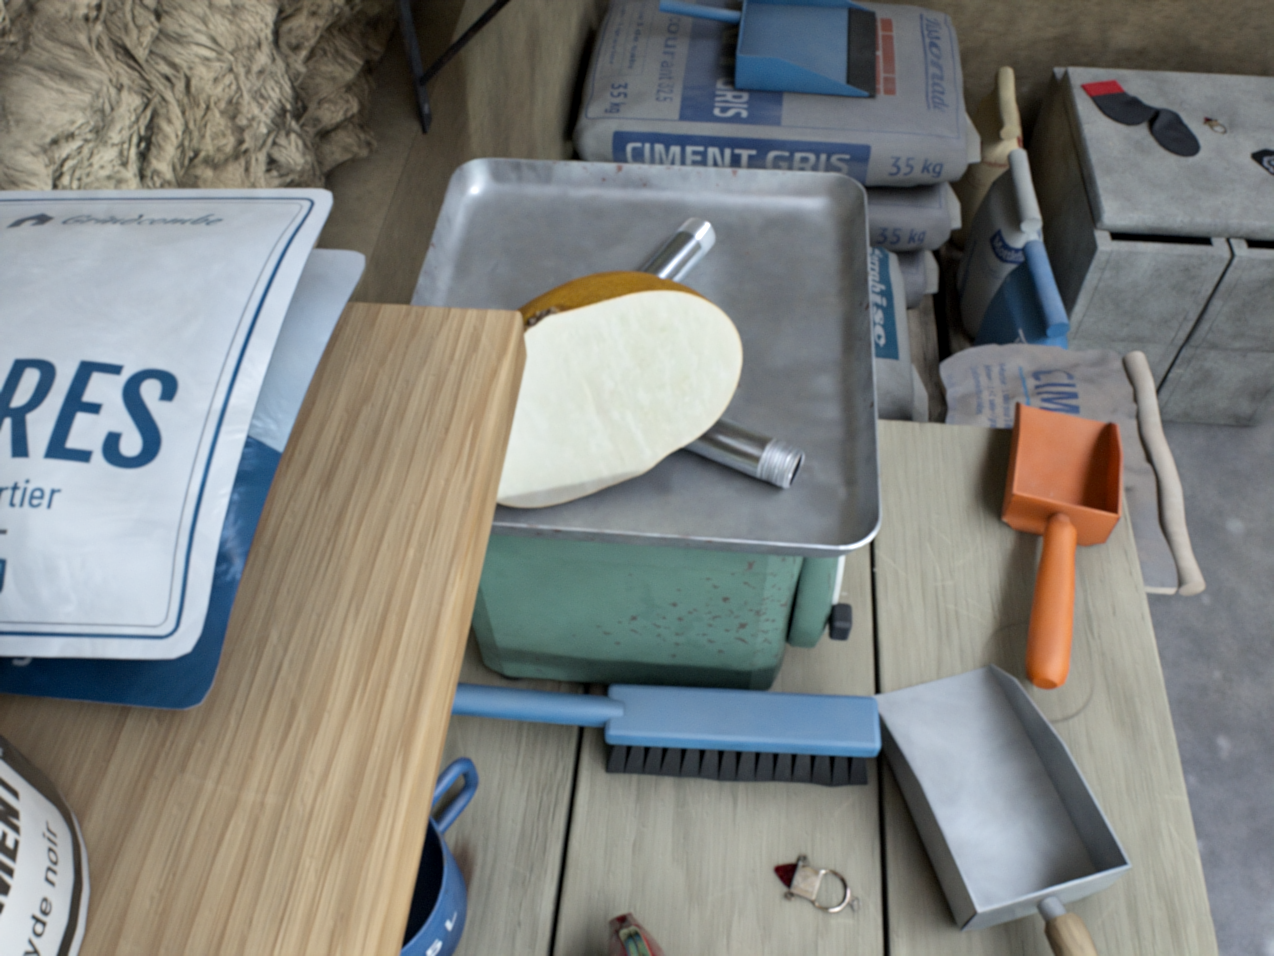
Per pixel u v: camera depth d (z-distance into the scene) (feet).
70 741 0.842
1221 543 5.762
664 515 1.692
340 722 0.848
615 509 1.701
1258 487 5.979
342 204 2.814
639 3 5.818
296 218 1.030
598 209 2.141
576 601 1.943
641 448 1.655
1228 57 6.249
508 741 2.222
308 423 1.034
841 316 1.947
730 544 1.601
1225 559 5.701
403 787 0.815
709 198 2.140
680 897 2.027
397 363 1.079
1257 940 4.544
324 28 2.540
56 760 0.833
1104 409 4.130
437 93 3.163
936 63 5.409
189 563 0.795
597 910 2.016
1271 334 5.628
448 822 2.053
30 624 0.770
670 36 5.578
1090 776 2.149
